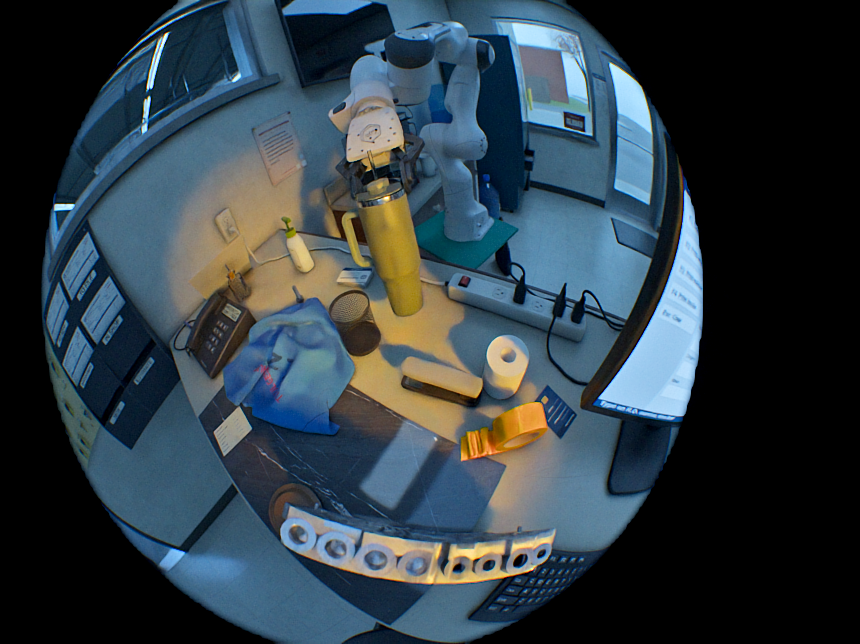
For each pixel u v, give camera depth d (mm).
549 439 294
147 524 523
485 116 1896
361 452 380
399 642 151
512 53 1262
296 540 157
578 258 1728
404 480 329
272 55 751
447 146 687
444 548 142
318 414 435
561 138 2030
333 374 502
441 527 259
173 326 784
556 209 2298
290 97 922
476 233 879
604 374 177
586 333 387
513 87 1508
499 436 286
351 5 825
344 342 552
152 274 673
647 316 109
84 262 389
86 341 405
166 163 604
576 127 1720
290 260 876
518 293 442
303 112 1008
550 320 409
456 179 754
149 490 625
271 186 1016
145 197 575
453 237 895
